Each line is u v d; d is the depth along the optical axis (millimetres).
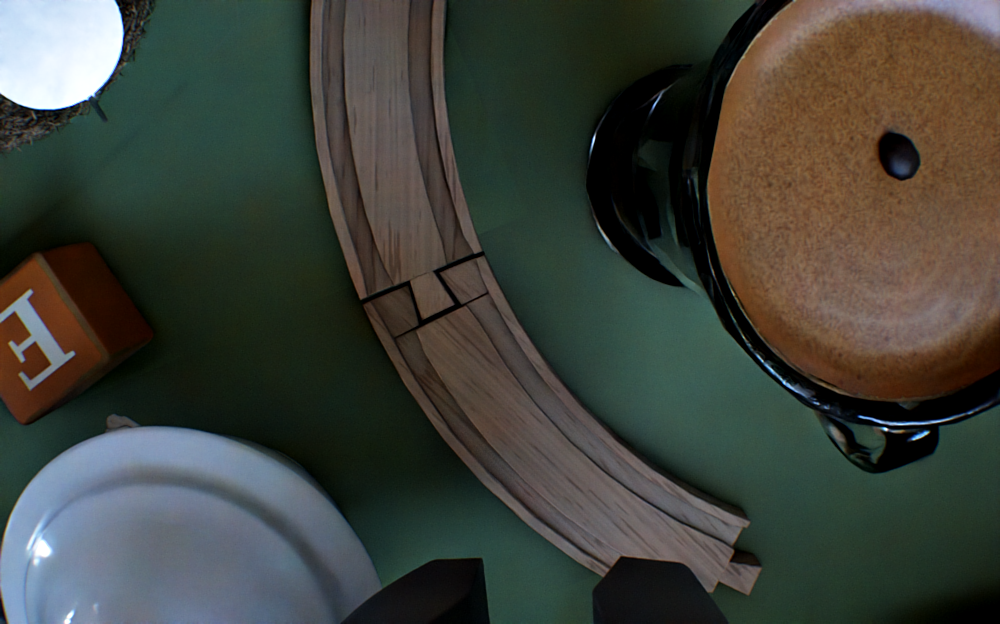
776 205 131
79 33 159
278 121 264
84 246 259
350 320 275
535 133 266
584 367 279
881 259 133
